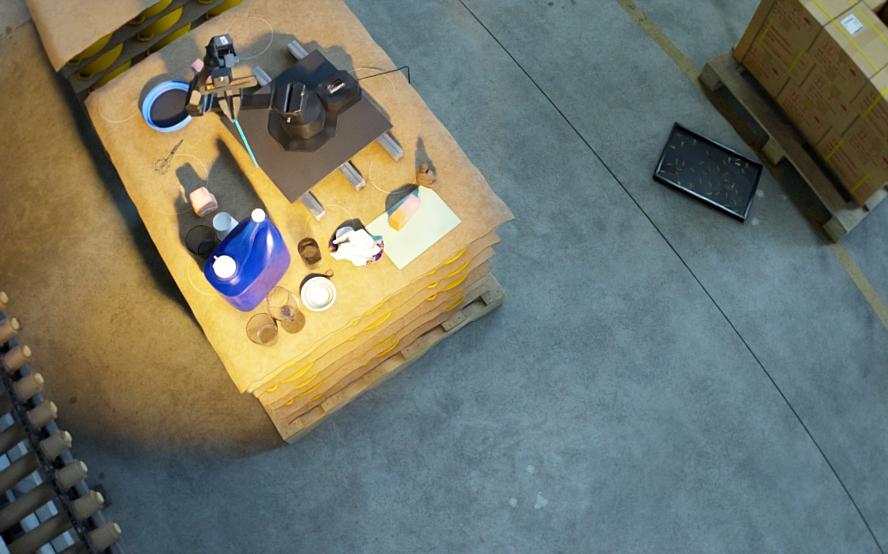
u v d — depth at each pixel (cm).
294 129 223.7
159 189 229.7
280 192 228.4
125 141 235.3
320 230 224.4
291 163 227.3
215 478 291.8
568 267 316.4
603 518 284.8
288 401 260.1
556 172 329.7
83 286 317.3
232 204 227.5
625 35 352.0
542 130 336.2
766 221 321.6
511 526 284.8
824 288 311.5
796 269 314.5
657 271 315.3
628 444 293.5
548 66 346.6
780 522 281.2
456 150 232.7
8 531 208.8
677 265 315.9
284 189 224.7
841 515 280.3
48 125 343.4
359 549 283.0
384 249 221.8
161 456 294.6
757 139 334.2
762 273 314.2
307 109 223.6
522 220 323.1
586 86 343.1
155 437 297.0
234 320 216.5
